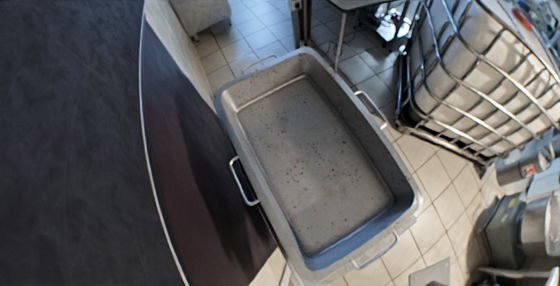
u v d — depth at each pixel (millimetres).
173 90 650
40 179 82
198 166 572
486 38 430
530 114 452
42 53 99
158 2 979
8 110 52
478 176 1133
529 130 498
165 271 196
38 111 94
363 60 1701
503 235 645
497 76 511
